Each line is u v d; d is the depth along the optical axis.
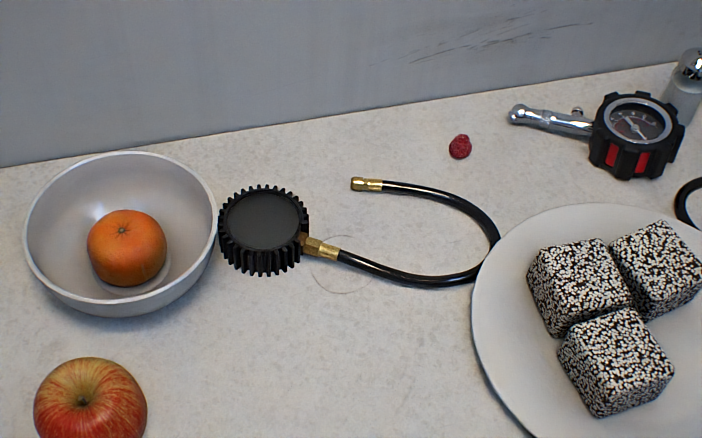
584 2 0.812
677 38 0.888
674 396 0.661
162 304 0.648
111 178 0.723
